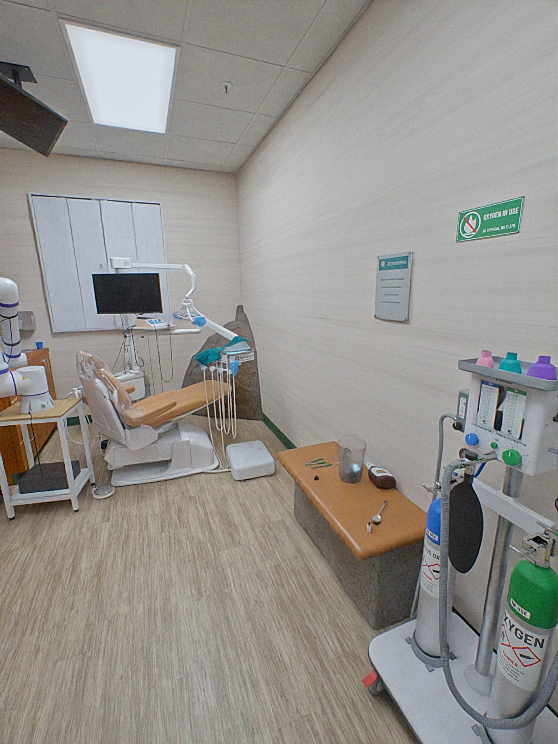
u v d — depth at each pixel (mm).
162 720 1230
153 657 1441
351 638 1509
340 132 1980
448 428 1462
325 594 1727
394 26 1516
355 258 1968
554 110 984
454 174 1310
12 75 2137
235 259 4234
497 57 1117
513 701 934
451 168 1319
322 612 1632
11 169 3276
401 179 1570
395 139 1580
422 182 1458
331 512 1618
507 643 927
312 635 1524
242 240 4069
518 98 1071
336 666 1398
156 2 1617
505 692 948
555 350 1045
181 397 3191
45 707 1273
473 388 985
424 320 1527
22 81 2209
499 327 1204
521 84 1058
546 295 1053
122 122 2745
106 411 2559
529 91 1040
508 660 928
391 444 1834
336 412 2361
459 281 1337
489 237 1203
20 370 2227
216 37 1846
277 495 2562
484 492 1061
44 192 3405
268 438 3542
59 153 3364
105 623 1592
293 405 3088
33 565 1935
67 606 1680
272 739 1174
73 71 2111
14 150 3254
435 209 1409
